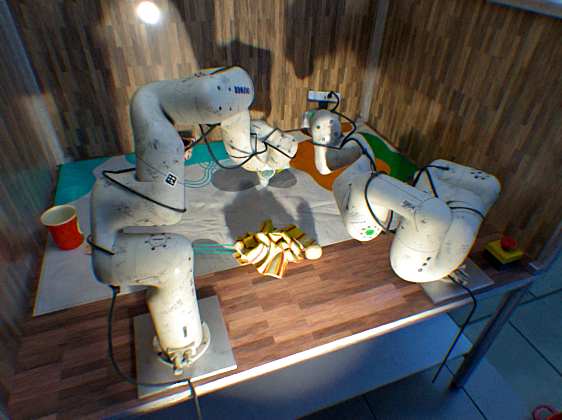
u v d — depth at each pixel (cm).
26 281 93.8
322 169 95.9
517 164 110.4
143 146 63.0
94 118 140.2
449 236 72.3
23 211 100.8
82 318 89.8
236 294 97.1
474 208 77.3
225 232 115.7
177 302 70.1
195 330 79.1
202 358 81.6
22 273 92.4
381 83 166.2
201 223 118.7
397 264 71.6
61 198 126.4
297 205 127.9
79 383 77.5
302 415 119.1
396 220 123.3
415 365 133.9
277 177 141.2
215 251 109.1
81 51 126.0
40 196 116.7
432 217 63.5
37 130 127.0
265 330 88.9
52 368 79.8
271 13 140.2
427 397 147.8
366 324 91.2
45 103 131.4
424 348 139.4
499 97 111.8
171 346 78.2
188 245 67.2
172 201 64.7
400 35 148.3
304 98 166.4
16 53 117.7
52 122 135.9
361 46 161.2
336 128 91.7
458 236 71.7
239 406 120.6
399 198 66.6
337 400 123.2
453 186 82.1
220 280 100.6
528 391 151.1
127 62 132.9
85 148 145.6
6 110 103.1
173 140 64.3
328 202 129.9
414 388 150.5
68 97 132.9
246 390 124.7
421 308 95.6
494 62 111.2
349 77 168.2
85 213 120.6
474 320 177.4
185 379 75.9
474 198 79.5
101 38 125.8
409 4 140.3
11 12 113.6
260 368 82.4
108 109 140.0
